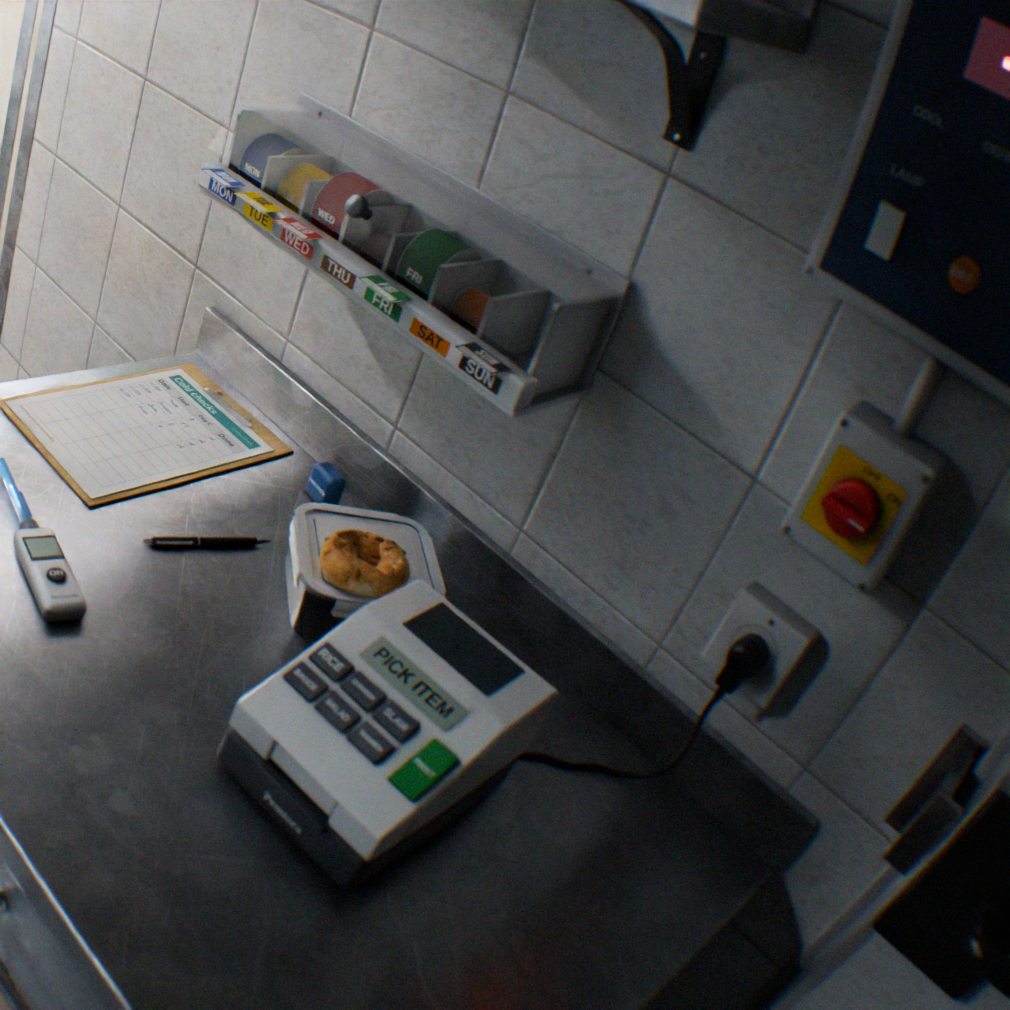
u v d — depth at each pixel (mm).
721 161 833
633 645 937
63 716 870
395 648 823
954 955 532
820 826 745
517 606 1043
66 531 1096
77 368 1782
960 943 530
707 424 864
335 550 984
